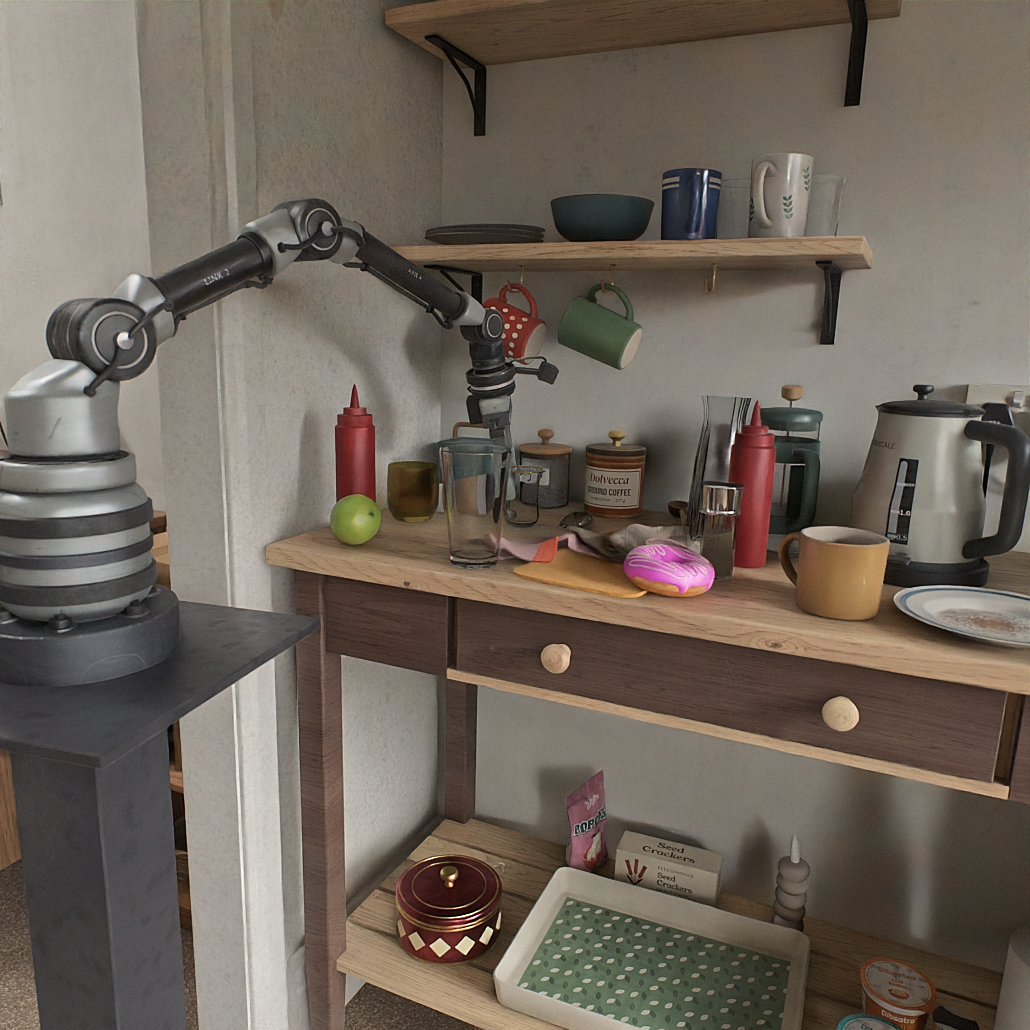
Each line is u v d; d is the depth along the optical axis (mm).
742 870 1484
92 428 749
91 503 741
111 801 802
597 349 1237
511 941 1257
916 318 1213
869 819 1373
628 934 1334
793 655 882
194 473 1103
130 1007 854
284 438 1184
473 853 1541
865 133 1197
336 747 1206
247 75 1022
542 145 1397
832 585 872
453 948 1257
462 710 1585
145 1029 880
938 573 989
